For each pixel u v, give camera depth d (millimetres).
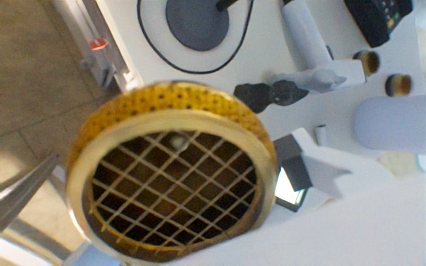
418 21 2178
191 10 336
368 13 464
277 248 58
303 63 444
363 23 483
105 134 69
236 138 75
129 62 333
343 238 53
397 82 543
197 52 358
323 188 95
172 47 342
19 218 1073
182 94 74
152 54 331
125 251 93
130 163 115
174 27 332
